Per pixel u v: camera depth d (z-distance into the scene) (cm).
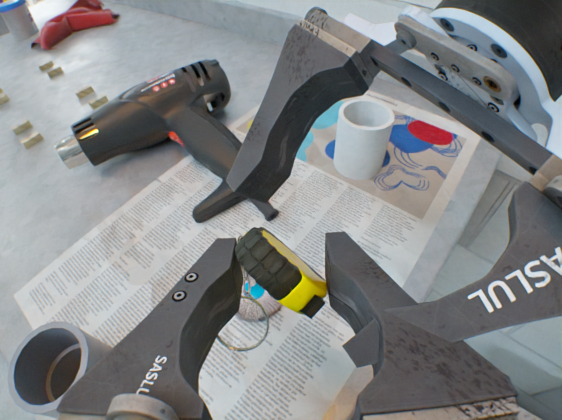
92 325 25.8
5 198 36.2
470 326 8.5
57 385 20.1
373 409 7.3
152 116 36.3
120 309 26.8
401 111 44.2
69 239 31.8
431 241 30.3
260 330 25.4
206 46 61.0
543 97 8.8
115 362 8.7
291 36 14.6
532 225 8.1
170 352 9.0
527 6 7.9
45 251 30.9
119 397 6.6
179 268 29.3
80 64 60.0
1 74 61.6
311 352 24.2
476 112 10.3
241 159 14.7
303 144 40.1
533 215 8.2
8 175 39.0
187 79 38.6
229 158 33.7
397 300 10.2
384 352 8.6
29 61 64.4
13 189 37.1
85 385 8.0
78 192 36.2
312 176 36.4
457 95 10.7
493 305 8.3
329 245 13.1
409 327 9.3
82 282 28.5
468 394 7.3
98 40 68.1
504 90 8.7
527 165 9.4
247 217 32.9
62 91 53.0
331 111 44.6
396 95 47.0
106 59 60.4
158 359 8.8
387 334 9.1
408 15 10.1
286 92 14.1
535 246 8.0
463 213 32.3
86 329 25.6
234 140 35.2
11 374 16.7
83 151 34.2
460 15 8.9
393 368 8.2
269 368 23.5
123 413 6.4
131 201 34.9
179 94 37.4
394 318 9.6
